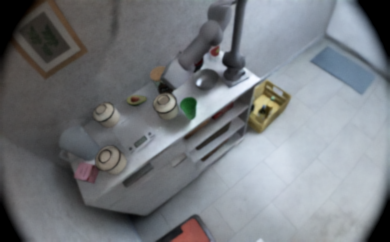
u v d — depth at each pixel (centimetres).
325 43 225.1
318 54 215.6
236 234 137.0
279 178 152.9
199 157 134.8
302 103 185.3
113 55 84.0
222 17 56.5
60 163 107.6
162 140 88.8
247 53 150.9
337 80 193.4
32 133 82.6
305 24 177.1
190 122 91.7
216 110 93.0
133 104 97.7
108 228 113.5
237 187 154.5
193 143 114.6
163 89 95.2
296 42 193.1
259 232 135.2
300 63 212.7
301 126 173.2
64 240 72.0
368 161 145.9
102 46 77.8
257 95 188.8
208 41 58.4
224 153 168.5
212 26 56.6
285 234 131.4
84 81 83.6
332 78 195.7
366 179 139.0
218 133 132.8
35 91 71.3
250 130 178.8
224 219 143.7
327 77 197.3
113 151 79.0
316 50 220.4
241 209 145.5
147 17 81.1
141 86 107.6
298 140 166.7
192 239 97.1
